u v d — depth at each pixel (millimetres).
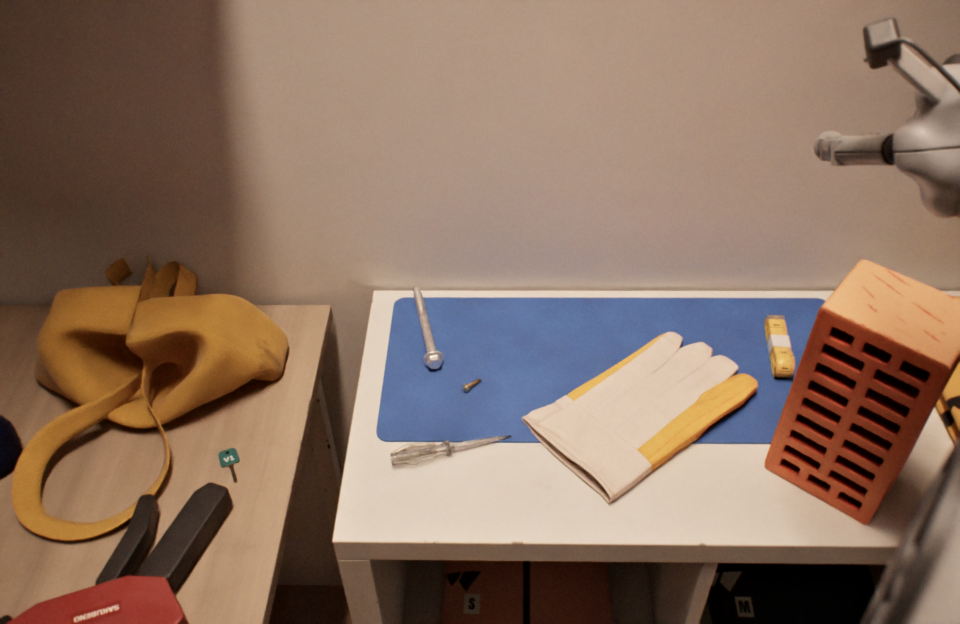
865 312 787
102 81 994
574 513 933
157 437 1044
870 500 890
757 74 971
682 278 1179
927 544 147
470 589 1223
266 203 1108
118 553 894
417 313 1160
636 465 951
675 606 1084
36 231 1147
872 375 799
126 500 979
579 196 1090
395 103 1006
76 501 980
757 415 1023
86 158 1067
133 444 1037
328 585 1759
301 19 938
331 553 1677
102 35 956
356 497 953
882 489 870
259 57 970
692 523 921
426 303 1174
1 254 1175
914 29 931
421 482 966
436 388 1063
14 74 990
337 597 1740
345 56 967
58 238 1154
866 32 499
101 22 945
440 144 1042
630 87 985
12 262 1185
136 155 1062
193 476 1002
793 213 1101
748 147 1036
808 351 834
